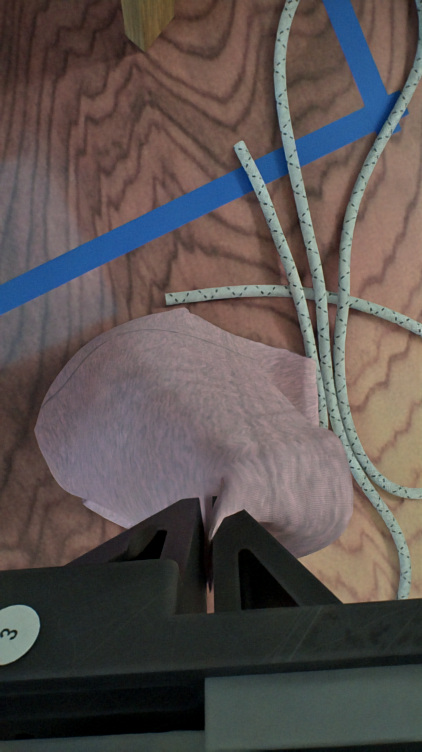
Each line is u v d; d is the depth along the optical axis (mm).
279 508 121
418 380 403
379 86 378
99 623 68
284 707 59
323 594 96
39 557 392
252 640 64
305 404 382
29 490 387
